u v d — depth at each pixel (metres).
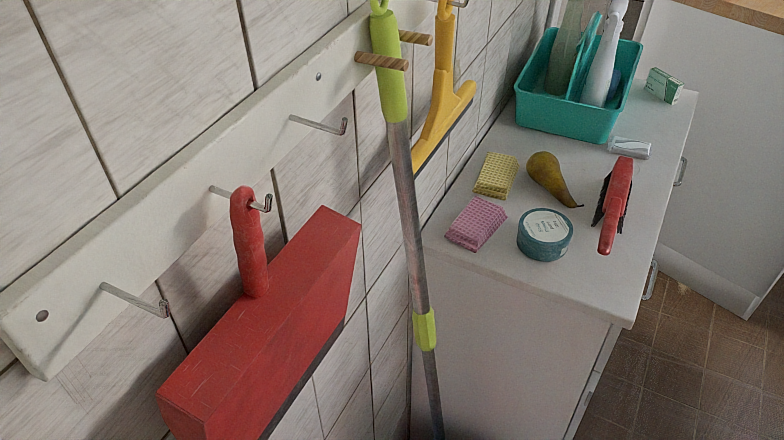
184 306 0.519
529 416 1.263
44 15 0.325
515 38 1.260
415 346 1.300
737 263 1.861
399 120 0.668
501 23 1.127
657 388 1.773
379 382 1.169
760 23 1.484
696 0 1.564
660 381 1.789
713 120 1.688
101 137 0.383
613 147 1.224
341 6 0.591
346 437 1.087
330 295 0.626
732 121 1.652
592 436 1.668
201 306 0.542
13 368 0.381
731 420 1.702
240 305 0.525
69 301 0.378
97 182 0.391
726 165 1.727
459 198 1.139
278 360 0.559
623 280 0.991
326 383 0.901
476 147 1.262
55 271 0.363
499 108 1.336
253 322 0.516
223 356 0.492
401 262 1.045
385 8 0.598
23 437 0.407
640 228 1.077
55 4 0.328
